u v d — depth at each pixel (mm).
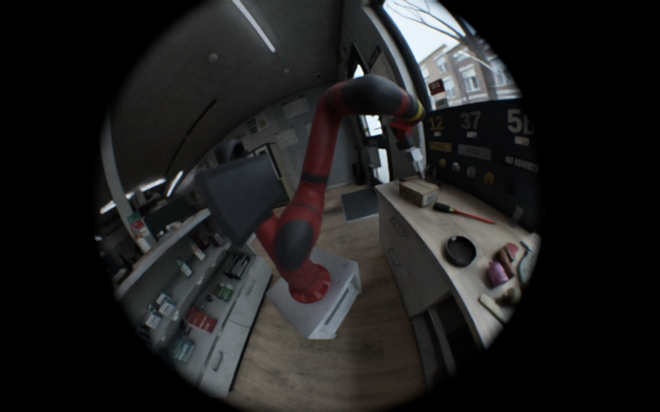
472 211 214
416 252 324
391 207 510
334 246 1172
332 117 311
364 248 1011
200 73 451
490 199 159
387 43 284
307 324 267
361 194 2025
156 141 690
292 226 266
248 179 246
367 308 519
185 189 3416
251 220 228
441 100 296
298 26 404
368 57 533
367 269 801
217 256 543
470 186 266
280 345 372
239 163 224
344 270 452
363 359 225
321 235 1405
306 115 2126
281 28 386
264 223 268
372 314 469
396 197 528
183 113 769
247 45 454
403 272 442
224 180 179
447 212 290
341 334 407
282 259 253
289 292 404
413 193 419
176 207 622
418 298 267
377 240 1033
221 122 1693
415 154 430
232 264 709
